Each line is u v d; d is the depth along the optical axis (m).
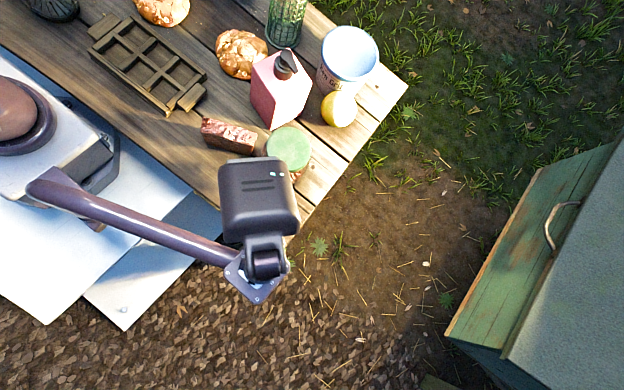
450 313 1.544
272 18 0.720
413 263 1.551
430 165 1.662
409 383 1.449
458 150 1.710
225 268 0.433
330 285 1.455
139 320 1.285
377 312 1.475
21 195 0.651
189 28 0.752
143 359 1.264
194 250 0.430
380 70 0.833
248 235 0.306
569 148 1.852
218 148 0.716
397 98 0.828
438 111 1.728
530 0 1.982
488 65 1.845
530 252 0.837
